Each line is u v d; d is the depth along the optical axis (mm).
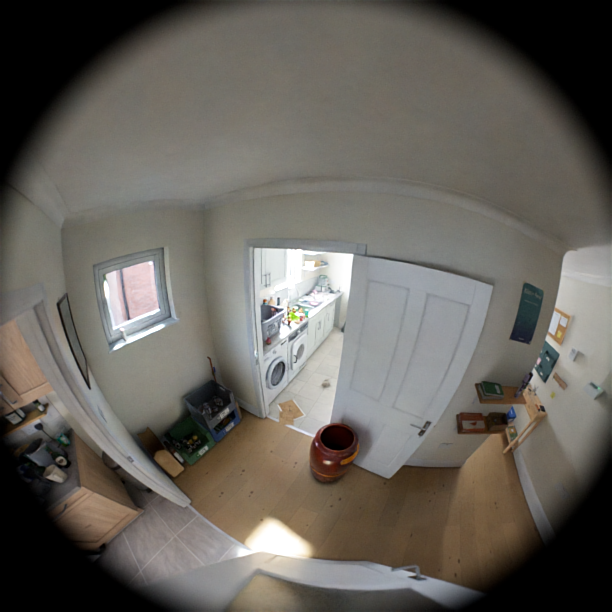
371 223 1076
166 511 549
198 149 492
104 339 855
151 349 1350
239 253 1565
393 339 1106
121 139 163
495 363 905
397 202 968
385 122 348
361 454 1488
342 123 404
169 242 1363
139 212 972
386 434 1268
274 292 3113
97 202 455
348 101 273
